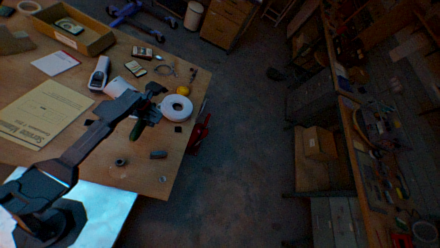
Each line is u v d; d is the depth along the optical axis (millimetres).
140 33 2134
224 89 2282
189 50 2341
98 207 734
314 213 1526
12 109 687
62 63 834
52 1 964
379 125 1430
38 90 749
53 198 396
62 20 919
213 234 1495
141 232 1310
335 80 1824
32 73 774
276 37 3461
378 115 1623
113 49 984
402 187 1419
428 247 1127
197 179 1643
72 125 746
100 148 749
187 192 1558
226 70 2457
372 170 1340
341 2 2968
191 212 1501
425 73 1688
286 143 2303
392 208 1263
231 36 2334
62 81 806
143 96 528
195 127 1425
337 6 2913
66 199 700
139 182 752
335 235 1313
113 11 2001
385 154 1546
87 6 1998
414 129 1593
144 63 1025
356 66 1956
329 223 1382
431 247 1113
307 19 3050
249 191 1799
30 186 388
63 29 916
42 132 692
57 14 904
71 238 661
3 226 613
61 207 685
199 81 1132
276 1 3903
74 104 778
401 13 1934
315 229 1465
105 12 2062
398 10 1917
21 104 705
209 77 1182
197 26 2475
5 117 669
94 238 691
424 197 1377
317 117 2274
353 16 2453
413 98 1692
